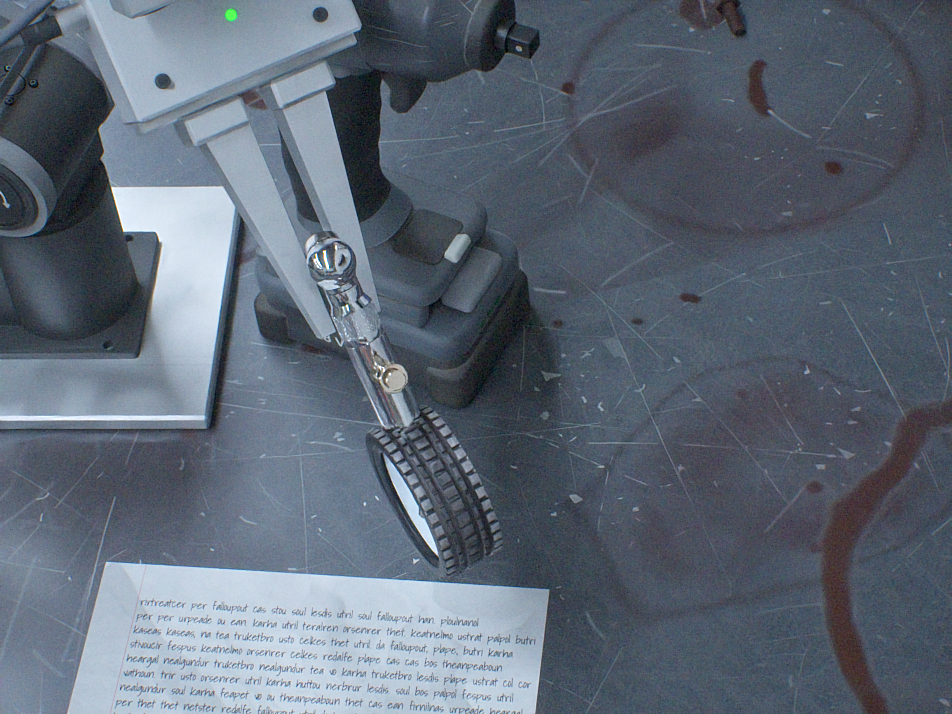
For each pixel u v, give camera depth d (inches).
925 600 42.81
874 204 48.71
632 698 41.94
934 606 42.72
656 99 50.95
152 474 45.64
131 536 44.78
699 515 44.25
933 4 52.18
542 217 49.08
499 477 45.08
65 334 46.88
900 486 44.37
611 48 51.99
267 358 47.23
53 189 43.15
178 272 48.21
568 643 42.72
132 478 45.62
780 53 51.56
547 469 45.12
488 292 45.37
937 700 41.54
